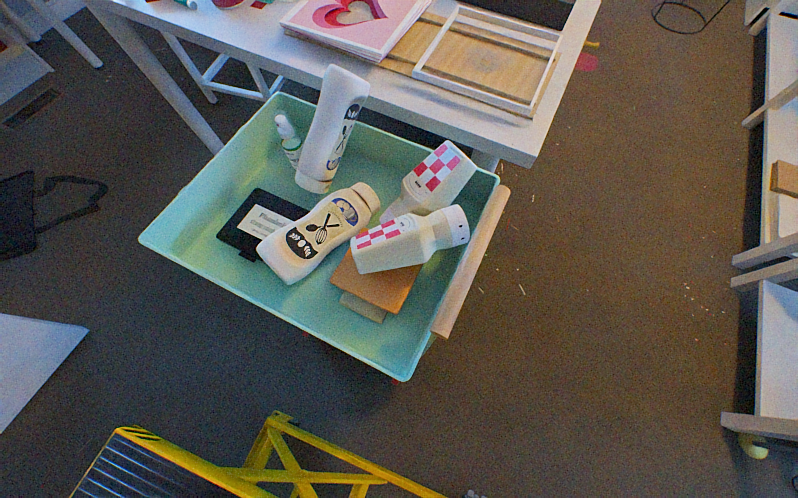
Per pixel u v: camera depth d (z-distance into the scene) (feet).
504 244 4.202
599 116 5.182
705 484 3.146
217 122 5.008
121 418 3.308
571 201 4.495
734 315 3.853
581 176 4.678
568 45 1.845
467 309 3.835
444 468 3.169
